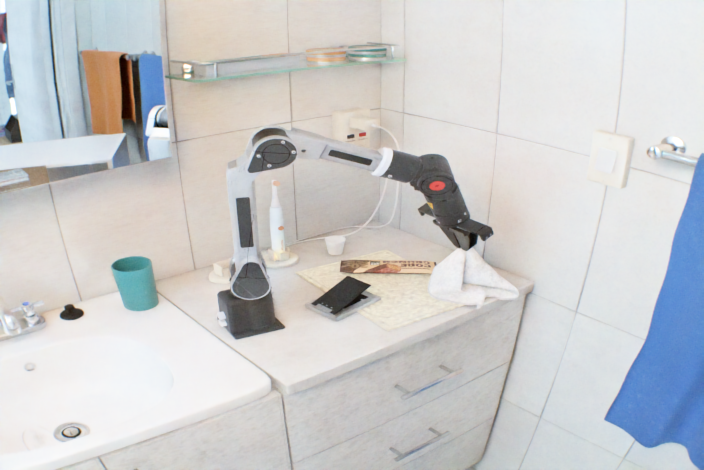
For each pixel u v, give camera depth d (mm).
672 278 950
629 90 971
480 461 1689
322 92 1343
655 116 954
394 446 1296
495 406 1502
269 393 992
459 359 1271
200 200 1290
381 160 986
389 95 1423
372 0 1297
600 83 1009
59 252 1147
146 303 1176
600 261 1161
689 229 896
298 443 1083
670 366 989
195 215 1299
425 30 1258
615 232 1111
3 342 1059
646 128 977
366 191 1558
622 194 1069
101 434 836
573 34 1003
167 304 1208
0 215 1040
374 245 1462
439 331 1149
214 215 1328
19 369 1036
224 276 1302
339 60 1192
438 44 1249
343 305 1166
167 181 1224
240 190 973
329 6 1243
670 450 1150
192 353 1049
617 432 1259
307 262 1382
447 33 1218
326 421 1099
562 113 1099
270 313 1117
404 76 1366
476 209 1363
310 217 1489
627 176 1040
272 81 1257
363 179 1534
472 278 1221
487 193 1321
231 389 955
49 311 1173
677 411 1001
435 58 1273
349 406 1118
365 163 984
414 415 1276
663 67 900
